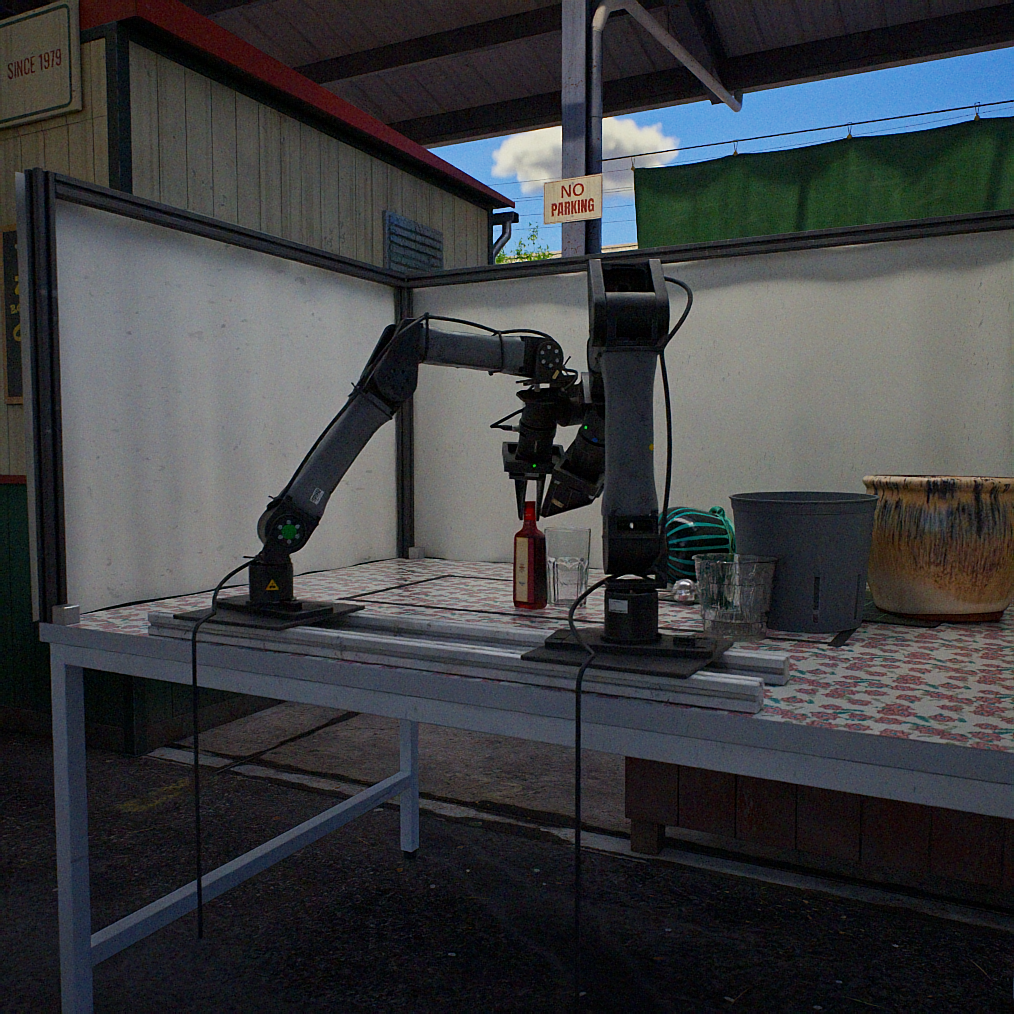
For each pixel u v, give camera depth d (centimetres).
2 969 180.7
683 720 94.8
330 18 784.6
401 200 435.7
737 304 188.8
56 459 141.5
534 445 148.3
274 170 358.4
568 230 527.3
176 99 314.7
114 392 156.7
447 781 282.6
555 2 737.7
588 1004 169.0
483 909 204.0
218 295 176.3
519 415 214.5
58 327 141.0
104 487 155.2
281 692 121.5
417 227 443.1
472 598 165.2
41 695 327.3
